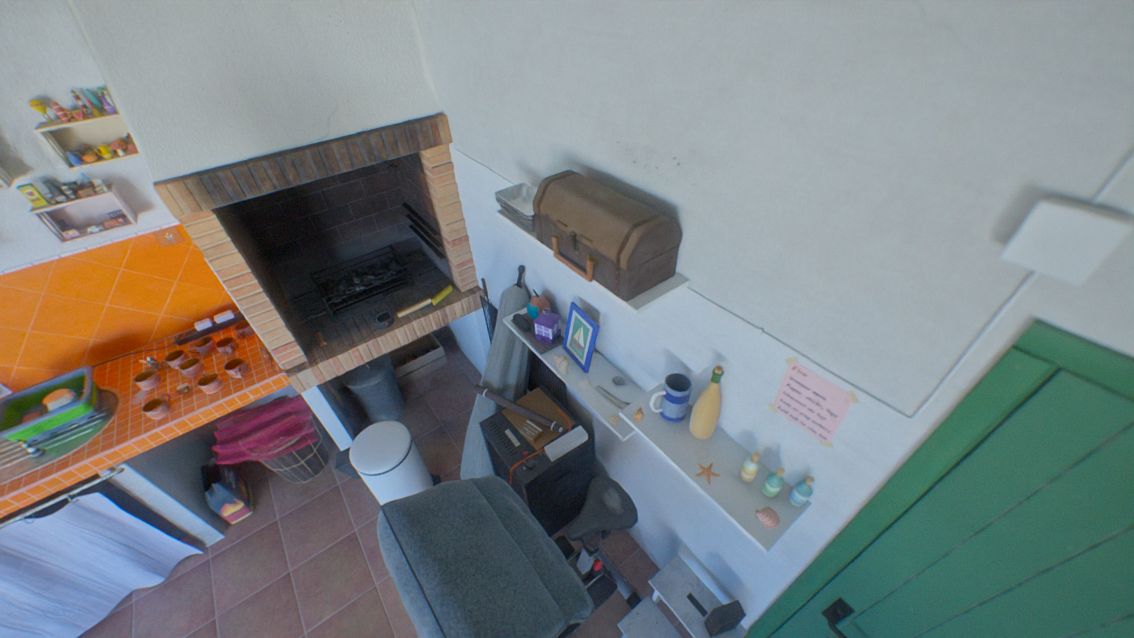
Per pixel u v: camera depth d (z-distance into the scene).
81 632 2.127
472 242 2.446
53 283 2.029
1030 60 0.520
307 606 2.215
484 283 2.438
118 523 2.057
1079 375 0.611
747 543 1.486
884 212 0.718
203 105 1.529
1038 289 0.603
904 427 0.850
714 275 1.083
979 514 0.805
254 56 1.555
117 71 1.376
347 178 2.515
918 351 0.768
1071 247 0.532
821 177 0.775
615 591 2.205
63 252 2.003
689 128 0.956
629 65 1.015
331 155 1.776
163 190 1.515
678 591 1.755
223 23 1.475
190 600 2.258
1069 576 0.726
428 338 3.587
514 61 1.378
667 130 1.007
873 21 0.623
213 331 2.436
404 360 3.457
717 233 1.019
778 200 0.860
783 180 0.834
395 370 3.172
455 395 3.215
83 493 2.309
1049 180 0.550
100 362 2.301
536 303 1.842
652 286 1.135
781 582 1.421
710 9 0.806
